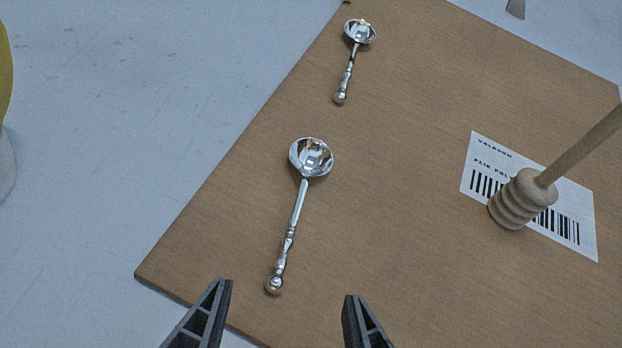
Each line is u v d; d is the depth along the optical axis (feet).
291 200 0.613
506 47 1.065
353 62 0.806
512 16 1.204
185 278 0.505
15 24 0.684
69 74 0.655
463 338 0.560
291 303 0.523
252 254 0.547
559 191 0.792
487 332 0.575
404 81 0.861
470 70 0.955
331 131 0.719
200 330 0.370
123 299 0.487
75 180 0.556
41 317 0.455
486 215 0.704
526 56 1.066
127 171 0.585
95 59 0.688
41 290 0.470
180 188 0.592
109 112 0.634
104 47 0.709
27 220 0.510
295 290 0.534
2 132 0.482
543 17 1.270
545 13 1.291
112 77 0.676
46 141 0.578
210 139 0.657
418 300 0.575
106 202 0.550
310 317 0.519
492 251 0.661
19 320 0.448
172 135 0.641
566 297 0.649
